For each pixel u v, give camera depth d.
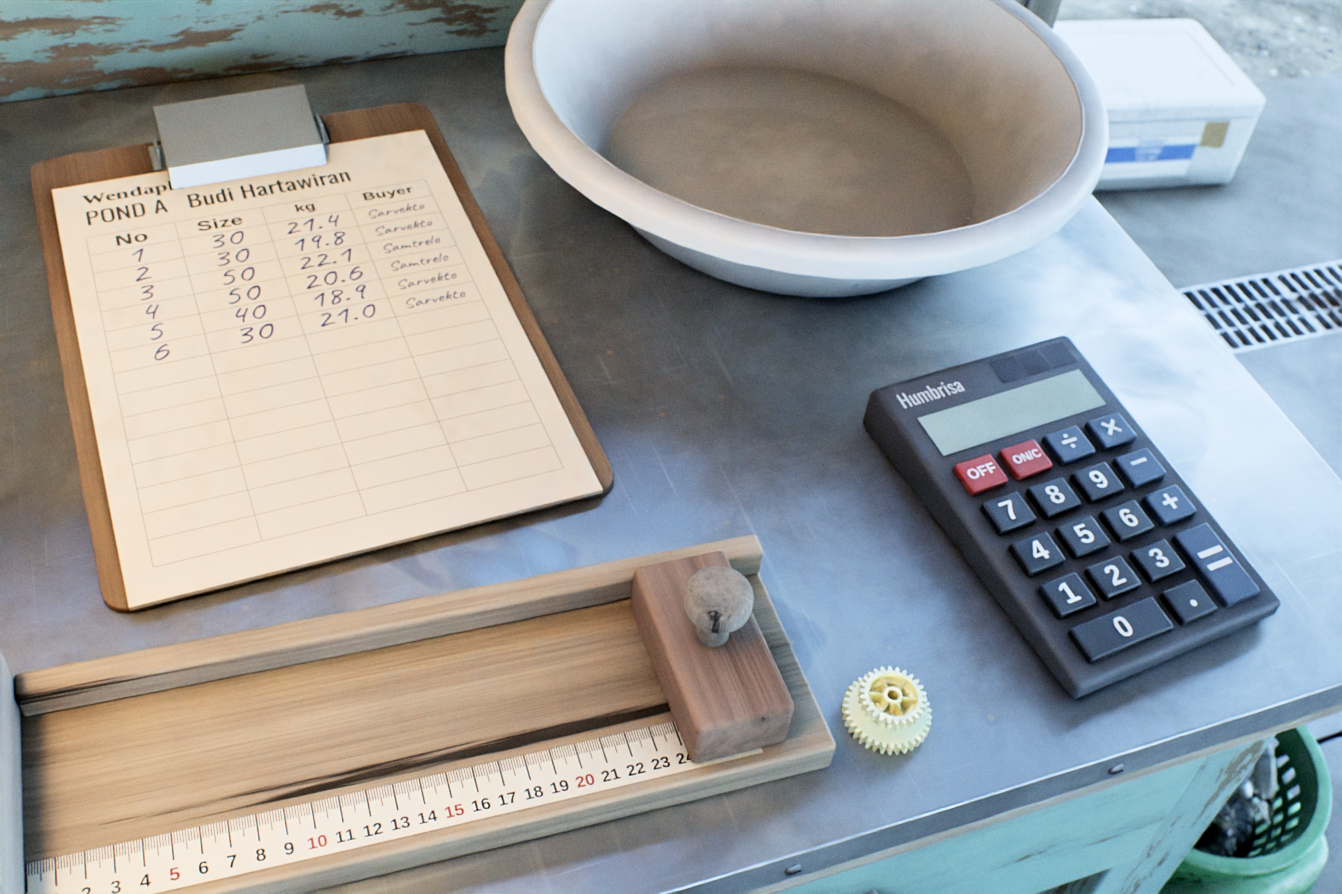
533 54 0.758
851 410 0.701
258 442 0.637
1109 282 0.795
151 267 0.712
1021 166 0.801
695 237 0.670
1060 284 0.789
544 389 0.680
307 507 0.614
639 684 0.557
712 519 0.642
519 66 0.748
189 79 0.842
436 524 0.615
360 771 0.517
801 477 0.666
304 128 0.790
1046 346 0.706
